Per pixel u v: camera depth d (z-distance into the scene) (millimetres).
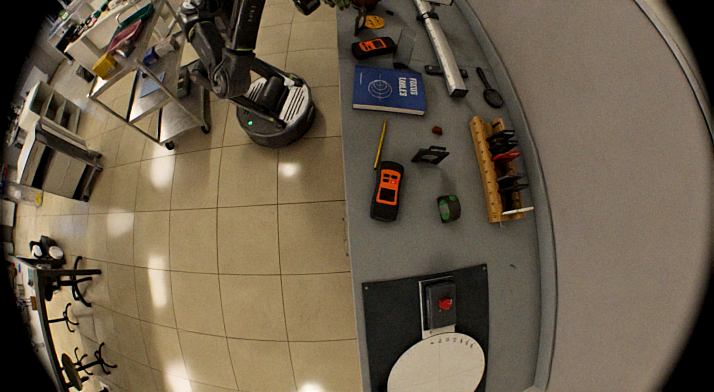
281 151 1479
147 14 700
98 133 1382
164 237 1271
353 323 1271
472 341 498
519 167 643
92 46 1126
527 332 523
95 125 1398
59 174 807
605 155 348
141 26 694
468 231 582
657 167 201
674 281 133
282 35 1732
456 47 743
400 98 623
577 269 439
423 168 612
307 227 1383
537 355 503
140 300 1130
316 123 1542
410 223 575
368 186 589
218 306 1215
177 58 1053
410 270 549
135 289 1144
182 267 1242
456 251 567
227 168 1424
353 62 679
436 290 492
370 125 628
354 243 554
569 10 322
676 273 132
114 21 1078
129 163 1360
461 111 668
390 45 673
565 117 465
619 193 313
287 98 1296
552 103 504
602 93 321
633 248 264
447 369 476
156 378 976
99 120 1415
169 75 1019
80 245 1115
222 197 1378
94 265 1109
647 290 202
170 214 1313
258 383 1110
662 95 154
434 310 480
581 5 276
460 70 695
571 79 409
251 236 1341
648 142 217
